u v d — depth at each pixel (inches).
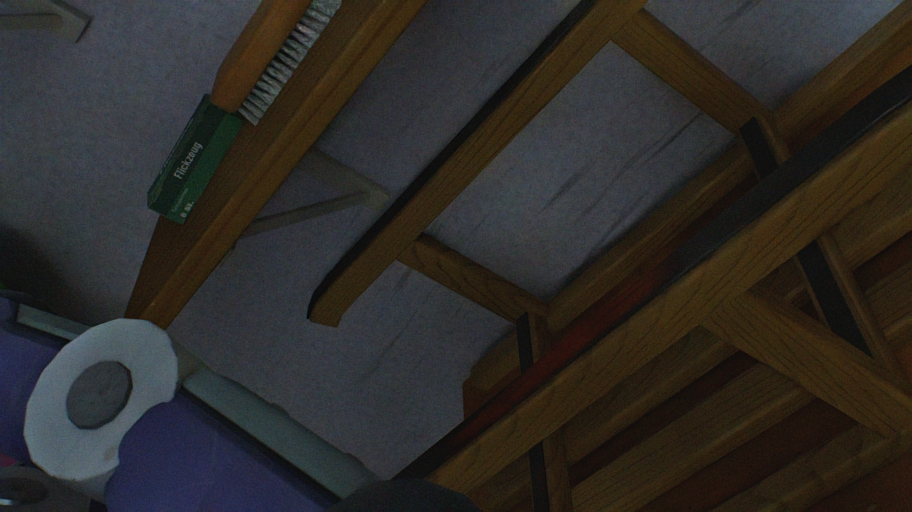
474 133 29.13
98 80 29.96
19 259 35.01
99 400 3.31
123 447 3.16
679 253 17.55
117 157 32.03
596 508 27.86
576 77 30.55
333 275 33.53
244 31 24.89
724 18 29.29
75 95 30.31
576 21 26.63
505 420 20.03
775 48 30.09
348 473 2.96
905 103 14.77
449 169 29.95
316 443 3.06
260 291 36.61
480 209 34.19
